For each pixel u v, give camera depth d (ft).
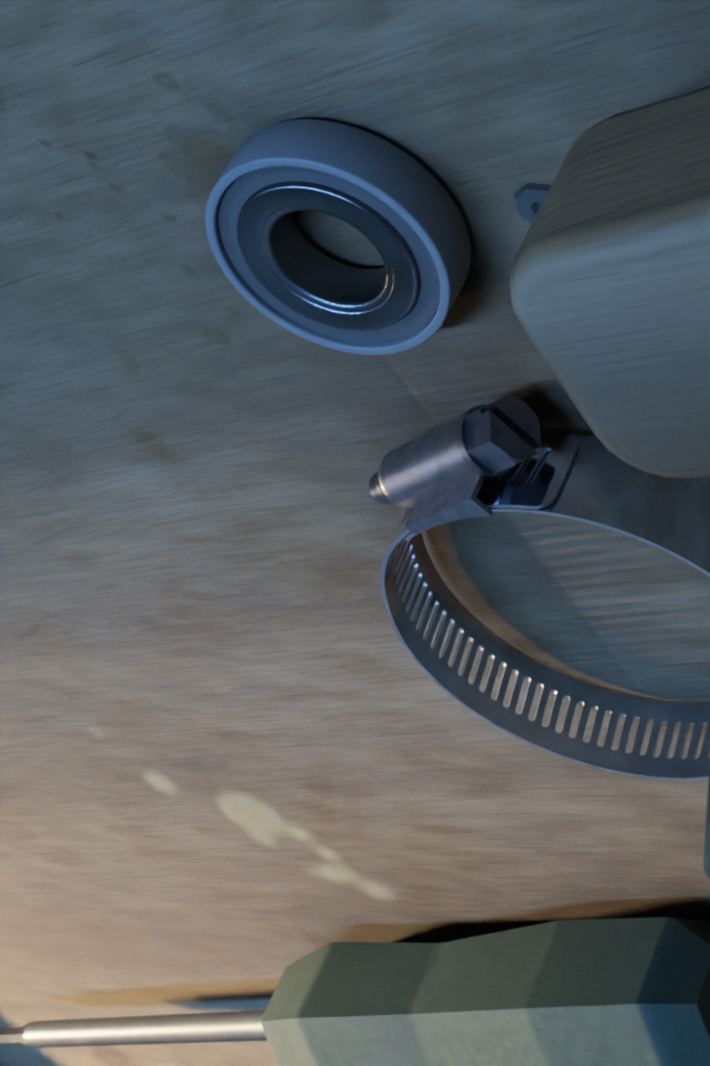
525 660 1.030
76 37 0.828
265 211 0.822
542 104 0.762
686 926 1.132
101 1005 1.634
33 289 0.964
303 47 0.786
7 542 1.148
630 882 1.169
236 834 1.314
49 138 0.880
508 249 0.825
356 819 1.237
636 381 0.659
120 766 1.304
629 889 1.176
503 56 0.752
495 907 1.255
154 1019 1.480
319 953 1.334
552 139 0.773
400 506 0.915
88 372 0.997
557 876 1.196
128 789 1.324
